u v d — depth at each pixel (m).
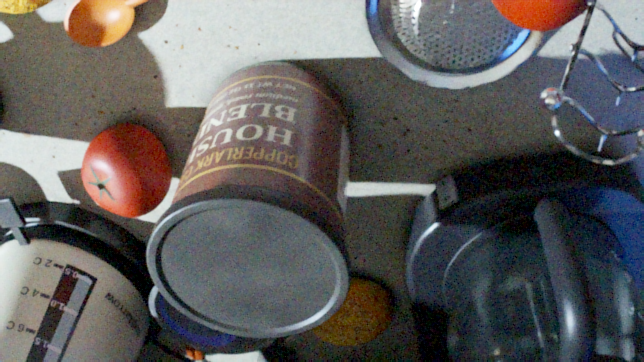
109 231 0.467
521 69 0.371
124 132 0.384
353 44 0.369
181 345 0.582
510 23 0.326
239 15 0.360
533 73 0.372
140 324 0.479
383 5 0.350
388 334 0.549
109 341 0.435
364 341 0.504
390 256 0.483
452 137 0.408
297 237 0.283
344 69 0.380
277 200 0.271
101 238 0.459
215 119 0.341
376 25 0.358
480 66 0.371
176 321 0.432
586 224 0.390
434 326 0.470
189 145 0.425
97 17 0.361
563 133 0.399
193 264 0.299
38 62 0.386
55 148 0.433
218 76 0.388
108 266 0.462
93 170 0.381
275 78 0.360
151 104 0.404
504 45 0.336
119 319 0.451
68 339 0.404
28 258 0.434
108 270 0.460
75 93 0.401
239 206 0.270
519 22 0.290
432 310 0.458
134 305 0.472
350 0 0.350
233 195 0.269
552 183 0.379
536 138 0.403
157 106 0.405
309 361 0.584
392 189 0.440
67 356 0.398
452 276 0.429
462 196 0.397
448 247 0.414
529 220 0.391
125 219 0.476
